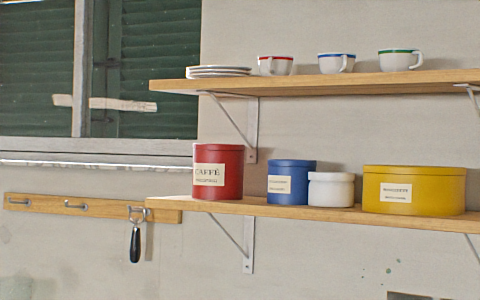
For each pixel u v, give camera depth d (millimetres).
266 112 1570
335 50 1492
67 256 1849
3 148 2150
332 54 1350
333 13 1496
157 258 1709
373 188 1260
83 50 2006
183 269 1672
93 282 1805
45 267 1885
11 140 2135
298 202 1372
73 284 1837
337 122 1487
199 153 1464
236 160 1463
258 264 1574
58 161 1957
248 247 1581
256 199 1489
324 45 1505
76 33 2015
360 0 1468
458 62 1369
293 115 1537
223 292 1617
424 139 1398
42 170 1898
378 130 1443
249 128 1585
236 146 1461
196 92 1507
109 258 1781
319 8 1512
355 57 1369
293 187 1370
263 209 1334
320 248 1502
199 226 1652
